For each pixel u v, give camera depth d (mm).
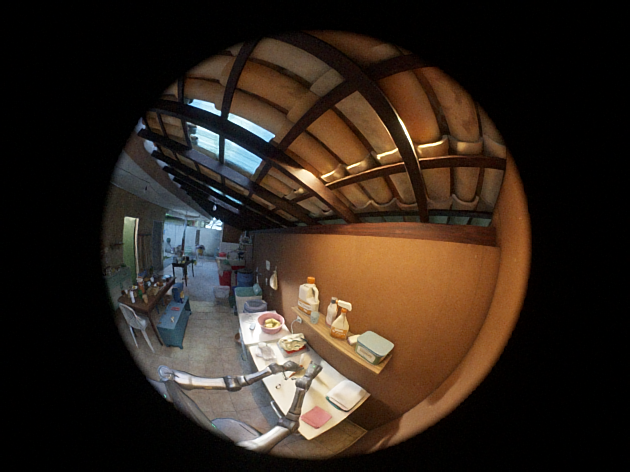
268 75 132
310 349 971
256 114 315
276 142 509
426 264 431
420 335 370
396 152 327
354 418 350
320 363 791
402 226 593
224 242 6816
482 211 223
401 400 230
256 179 860
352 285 761
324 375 652
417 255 472
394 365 410
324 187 701
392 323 511
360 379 534
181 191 1630
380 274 622
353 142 398
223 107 224
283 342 909
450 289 315
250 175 915
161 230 2559
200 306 2052
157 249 2428
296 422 174
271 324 1249
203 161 594
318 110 264
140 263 1185
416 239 481
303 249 1247
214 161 656
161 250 2638
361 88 118
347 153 451
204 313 1890
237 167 823
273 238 1998
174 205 2443
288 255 1502
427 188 429
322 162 563
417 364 310
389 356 437
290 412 241
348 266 804
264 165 662
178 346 683
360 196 743
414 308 439
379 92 112
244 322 1221
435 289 376
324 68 107
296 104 255
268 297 2068
